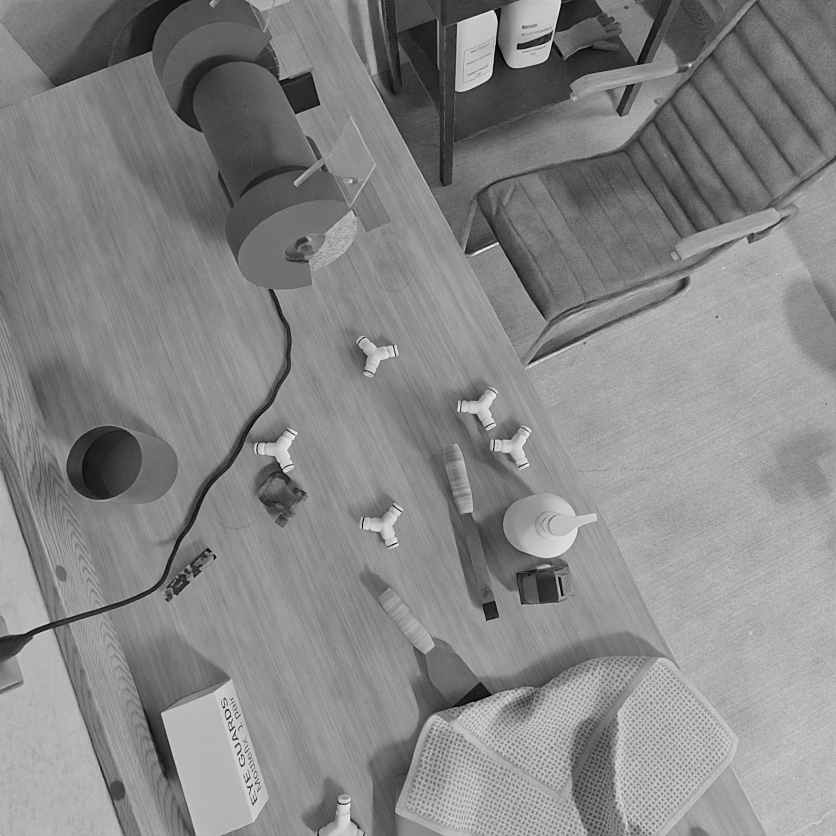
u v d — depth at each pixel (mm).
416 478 731
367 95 848
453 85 1403
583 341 1695
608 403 1690
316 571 705
